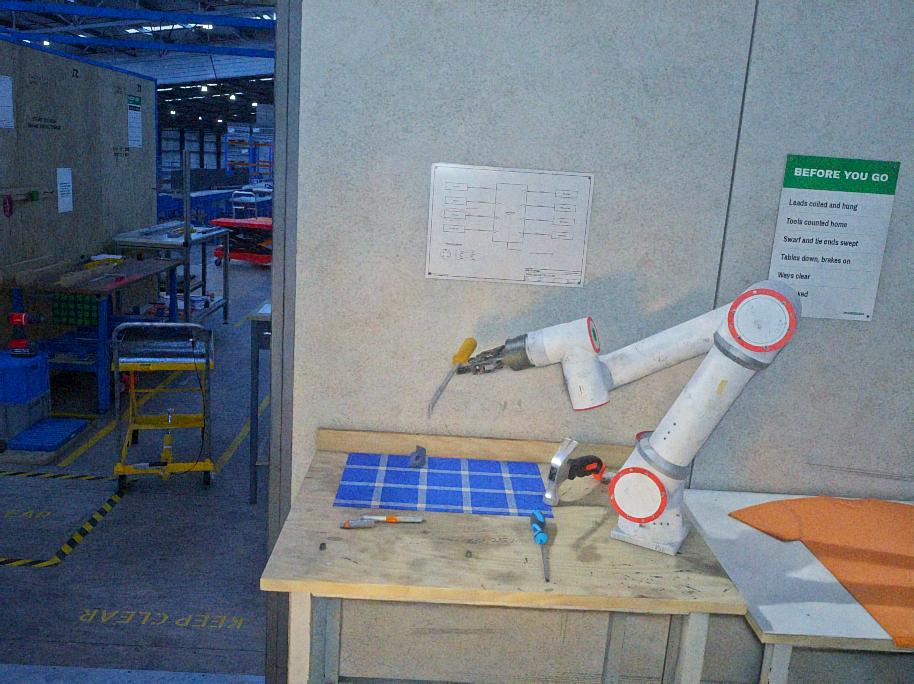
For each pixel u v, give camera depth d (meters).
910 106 2.019
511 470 2.115
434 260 2.081
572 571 1.609
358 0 1.941
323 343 2.128
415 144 2.018
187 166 6.090
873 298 2.124
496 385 2.162
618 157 2.034
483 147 2.023
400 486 1.964
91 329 5.490
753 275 2.108
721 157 2.039
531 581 1.559
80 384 5.407
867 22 1.973
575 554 1.681
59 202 5.431
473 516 1.828
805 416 2.197
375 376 2.150
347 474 2.015
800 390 2.180
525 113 2.006
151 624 2.781
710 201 2.063
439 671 2.353
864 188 2.059
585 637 2.336
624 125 2.017
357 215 2.055
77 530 3.407
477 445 2.174
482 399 2.170
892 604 1.674
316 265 2.082
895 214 2.079
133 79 6.588
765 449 2.217
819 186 2.056
